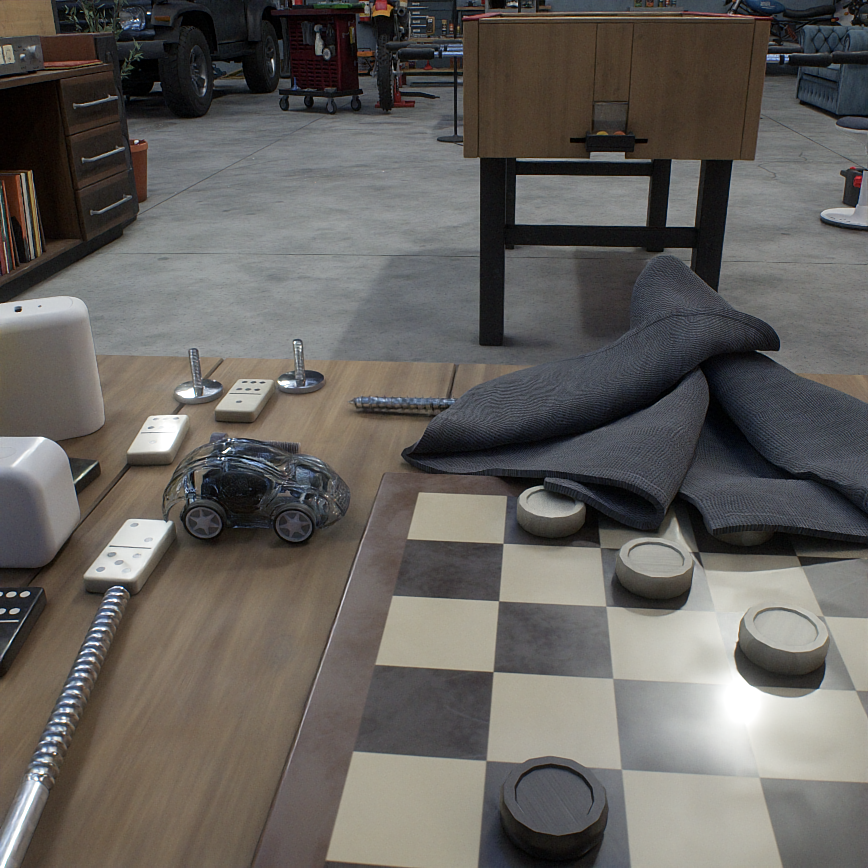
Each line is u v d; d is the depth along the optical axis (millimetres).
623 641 317
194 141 6900
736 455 464
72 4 7738
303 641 341
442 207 4499
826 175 5235
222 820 266
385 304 3075
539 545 374
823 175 5235
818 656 297
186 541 406
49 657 334
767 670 301
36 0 3961
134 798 273
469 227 4094
